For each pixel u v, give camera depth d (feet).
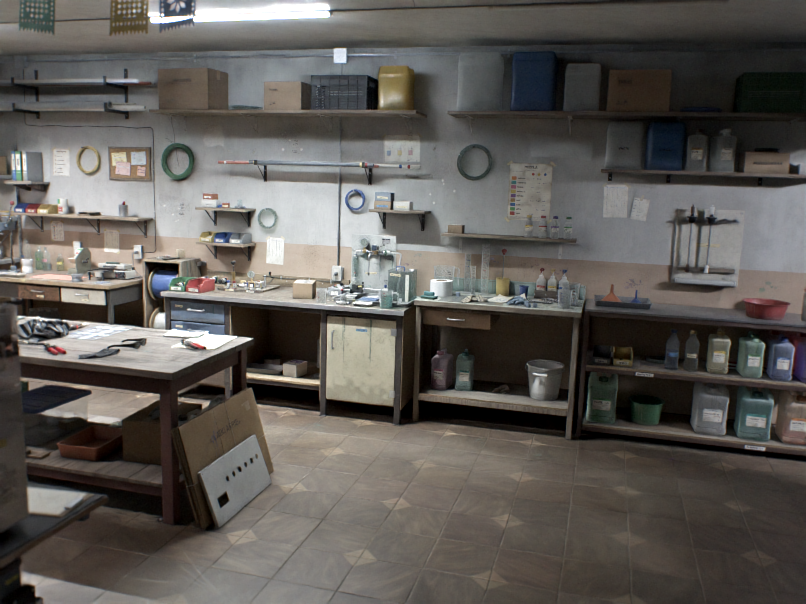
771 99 14.475
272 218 18.803
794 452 14.825
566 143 16.576
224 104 18.372
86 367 11.241
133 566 10.137
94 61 19.523
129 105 18.803
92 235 20.352
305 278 18.697
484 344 17.789
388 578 10.051
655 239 16.367
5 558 6.125
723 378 14.985
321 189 18.326
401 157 17.642
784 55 15.137
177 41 17.311
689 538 11.467
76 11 14.352
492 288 17.488
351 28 15.236
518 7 12.700
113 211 20.053
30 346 12.171
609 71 15.198
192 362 11.473
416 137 17.475
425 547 10.940
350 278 18.471
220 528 11.323
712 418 15.350
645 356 16.616
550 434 16.099
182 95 17.890
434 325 17.884
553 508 12.401
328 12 13.616
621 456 14.907
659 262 16.416
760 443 14.997
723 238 15.935
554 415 17.443
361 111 16.707
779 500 12.984
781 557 10.944
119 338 12.972
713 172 15.133
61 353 11.772
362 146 17.875
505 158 16.992
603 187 16.501
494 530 11.547
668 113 14.971
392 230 17.987
